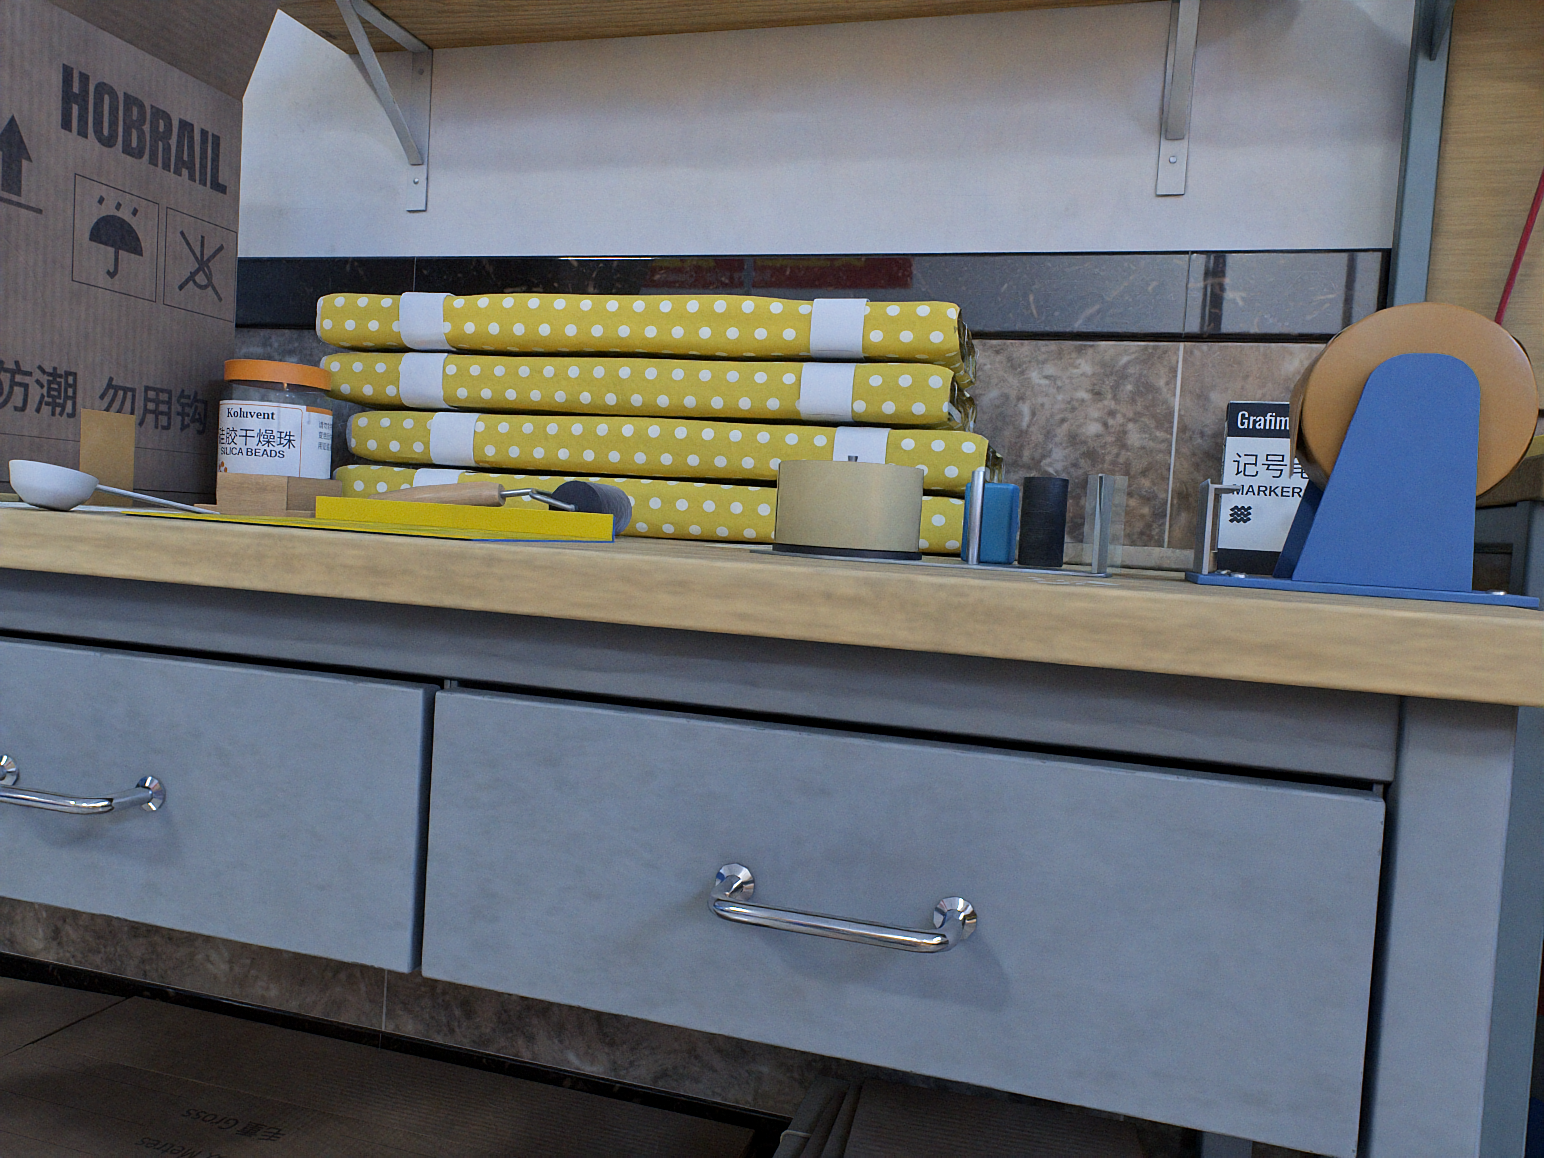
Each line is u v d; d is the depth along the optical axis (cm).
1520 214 93.5
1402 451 56.0
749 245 117.1
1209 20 104.2
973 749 49.3
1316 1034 45.3
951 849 49.2
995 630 46.4
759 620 49.2
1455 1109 44.9
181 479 92.2
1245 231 103.8
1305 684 43.3
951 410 95.7
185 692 60.4
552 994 54.8
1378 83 100.5
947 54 110.9
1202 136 104.6
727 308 88.1
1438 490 55.6
